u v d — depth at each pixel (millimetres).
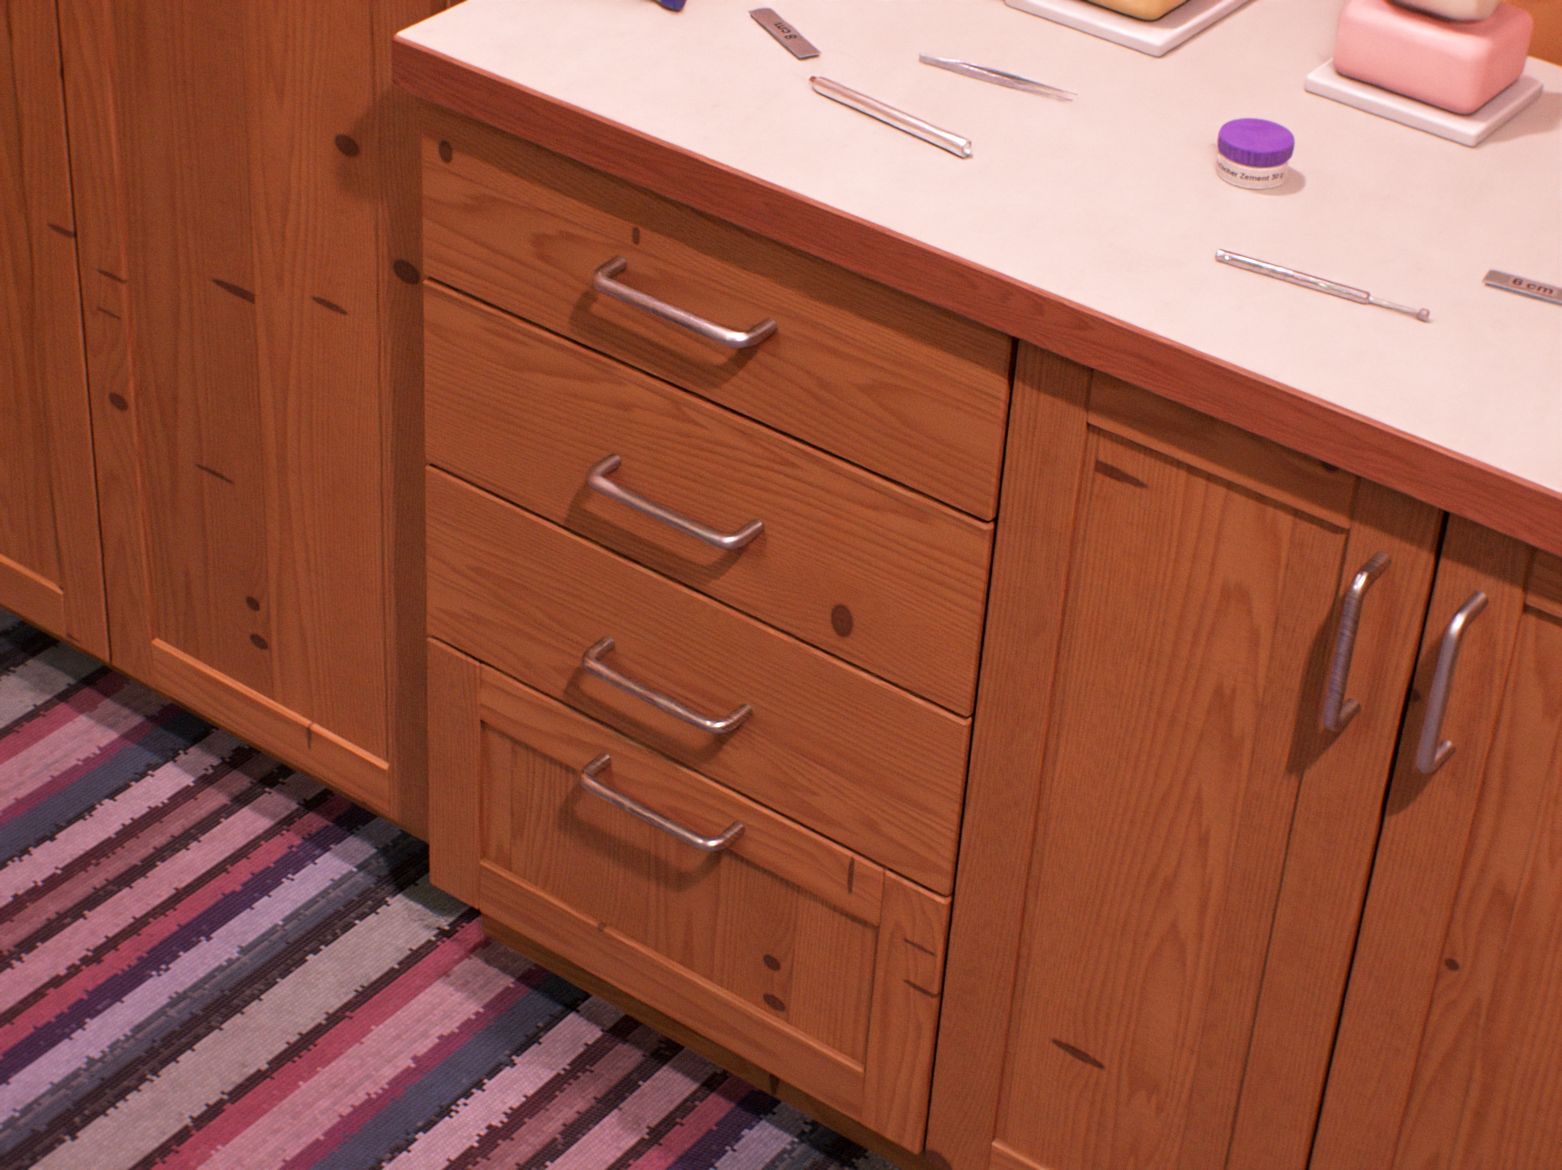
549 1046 2586
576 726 2383
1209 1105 2156
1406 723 1897
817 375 2067
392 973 2649
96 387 2671
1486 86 2082
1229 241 1953
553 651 2360
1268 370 1824
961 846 2183
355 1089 2532
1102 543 1989
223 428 2598
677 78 2102
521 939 2666
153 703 2939
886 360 2024
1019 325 1908
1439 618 1848
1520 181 2044
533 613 2354
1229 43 2197
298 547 2607
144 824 2793
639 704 2326
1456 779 1893
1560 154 2080
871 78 2118
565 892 2493
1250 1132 2134
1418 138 2089
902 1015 2301
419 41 2127
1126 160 2038
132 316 2605
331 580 2600
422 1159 2472
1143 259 1928
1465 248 1963
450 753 2494
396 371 2421
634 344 2160
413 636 2556
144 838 2777
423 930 2696
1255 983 2078
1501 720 1861
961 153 2023
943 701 2130
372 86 2303
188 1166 2452
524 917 2531
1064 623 2039
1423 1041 2011
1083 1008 2189
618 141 2045
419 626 2545
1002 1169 2309
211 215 2484
